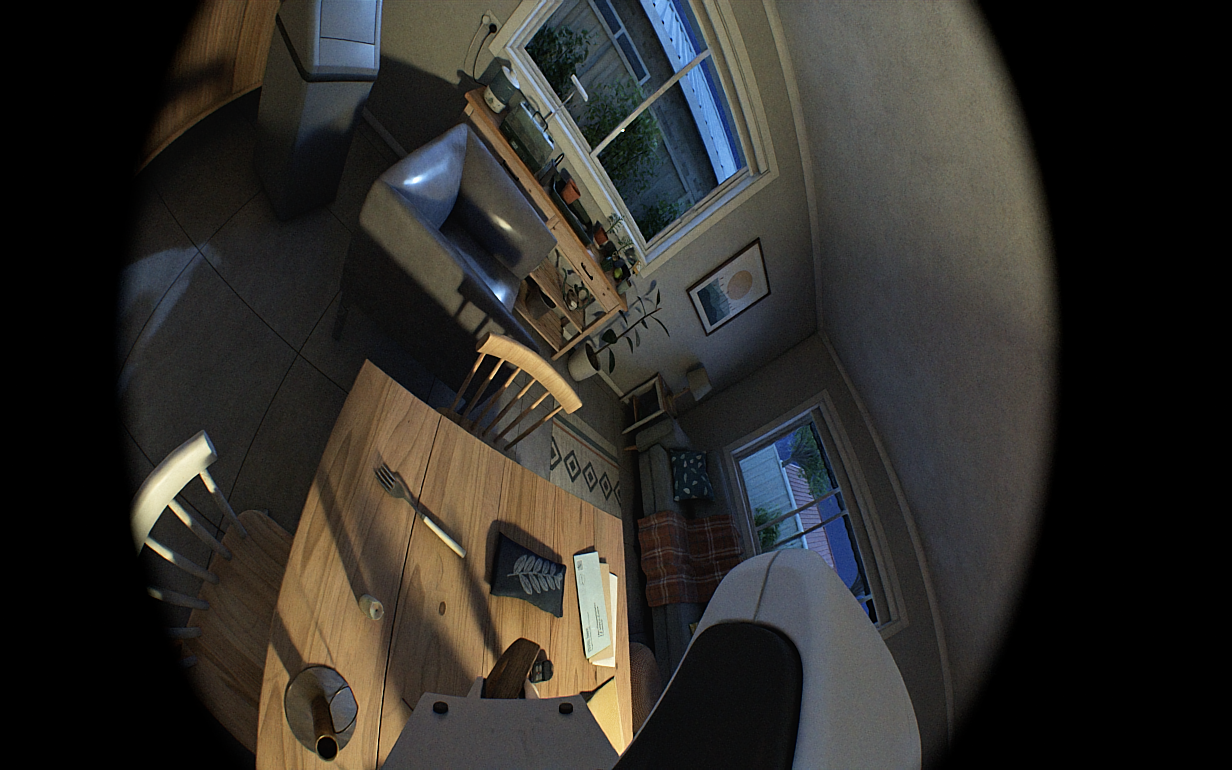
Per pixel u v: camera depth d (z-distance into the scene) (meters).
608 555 0.791
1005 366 0.322
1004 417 0.335
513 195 1.201
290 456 0.626
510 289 1.330
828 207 1.502
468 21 1.096
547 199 1.459
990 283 0.356
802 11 0.801
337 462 0.318
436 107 1.363
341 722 0.169
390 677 0.255
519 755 0.053
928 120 0.441
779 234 1.900
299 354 0.748
